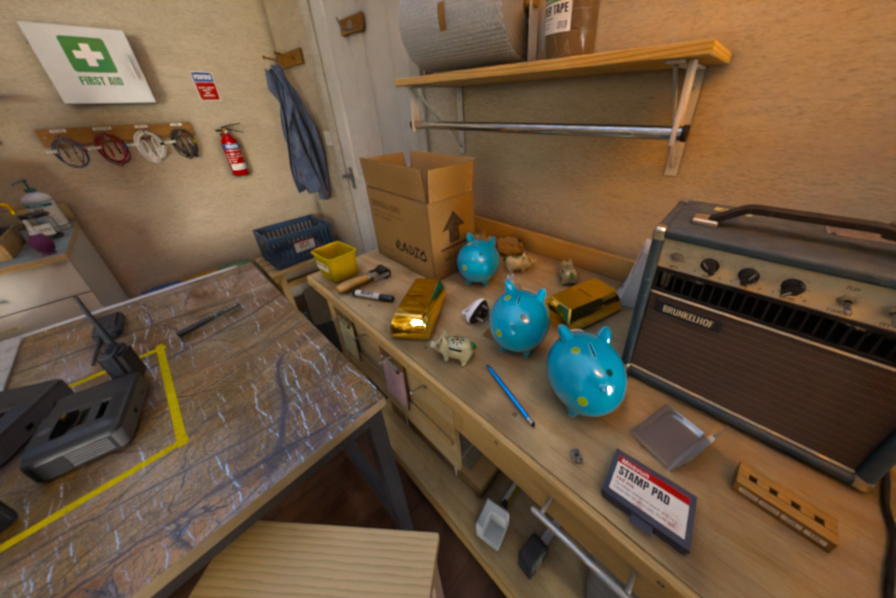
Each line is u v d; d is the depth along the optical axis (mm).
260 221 2122
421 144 1264
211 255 1970
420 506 1139
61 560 456
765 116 574
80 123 1451
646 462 429
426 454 1116
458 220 868
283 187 2169
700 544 349
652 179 741
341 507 1144
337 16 1368
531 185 983
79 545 471
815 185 562
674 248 437
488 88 963
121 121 1542
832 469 394
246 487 537
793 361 388
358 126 1581
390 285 871
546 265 948
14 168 1355
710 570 330
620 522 369
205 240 1926
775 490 376
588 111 785
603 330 495
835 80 505
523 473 516
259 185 2058
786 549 343
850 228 341
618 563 424
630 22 661
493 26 645
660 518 358
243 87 1855
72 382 761
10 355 842
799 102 540
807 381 386
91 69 1361
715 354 449
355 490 1193
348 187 1893
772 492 380
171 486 542
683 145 670
